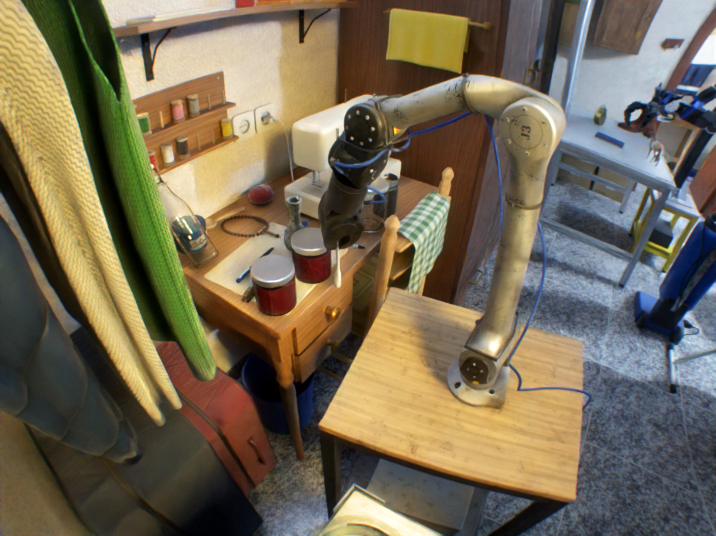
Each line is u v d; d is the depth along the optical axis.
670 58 2.375
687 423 1.273
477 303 1.886
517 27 0.996
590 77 2.821
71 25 0.268
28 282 0.241
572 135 1.907
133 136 0.297
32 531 0.392
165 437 0.582
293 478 1.192
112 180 0.387
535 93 0.378
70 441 0.343
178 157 0.900
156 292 0.417
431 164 1.294
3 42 0.180
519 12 0.966
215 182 1.069
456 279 1.490
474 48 0.993
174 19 0.601
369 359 0.699
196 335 0.470
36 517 0.420
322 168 0.952
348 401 0.629
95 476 0.502
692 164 1.812
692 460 1.157
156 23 0.575
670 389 1.395
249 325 0.851
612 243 2.356
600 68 2.722
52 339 0.272
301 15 1.046
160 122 0.821
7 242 0.221
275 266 0.757
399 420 0.602
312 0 0.880
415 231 0.954
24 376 0.271
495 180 1.417
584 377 1.509
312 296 0.835
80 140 0.246
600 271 2.107
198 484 0.628
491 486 0.523
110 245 0.308
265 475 1.119
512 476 0.512
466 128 1.152
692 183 3.253
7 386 0.255
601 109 2.085
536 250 2.252
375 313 1.053
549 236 2.380
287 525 1.053
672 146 3.685
